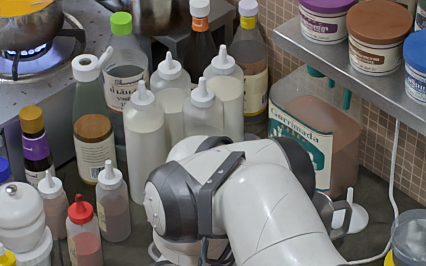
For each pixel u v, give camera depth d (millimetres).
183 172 1399
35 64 2358
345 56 1964
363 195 2364
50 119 2325
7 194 2101
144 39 2417
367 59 1900
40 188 2213
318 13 1937
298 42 1994
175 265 1696
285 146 1449
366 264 2228
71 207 2140
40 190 2209
